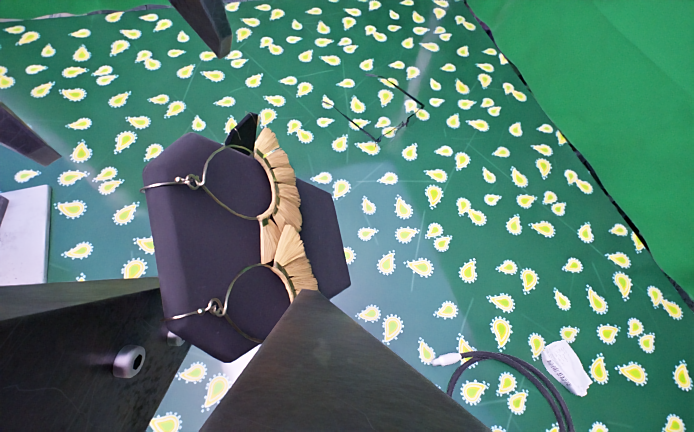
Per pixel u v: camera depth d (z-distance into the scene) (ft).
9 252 1.380
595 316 1.579
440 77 2.213
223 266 0.281
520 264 1.657
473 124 2.054
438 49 2.343
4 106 0.271
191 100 1.888
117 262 1.441
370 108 2.016
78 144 1.679
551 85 2.086
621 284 1.671
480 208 1.780
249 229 0.336
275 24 2.265
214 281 0.265
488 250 1.672
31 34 1.974
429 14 2.518
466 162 1.912
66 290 0.185
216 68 2.020
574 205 1.861
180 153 0.262
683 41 1.446
